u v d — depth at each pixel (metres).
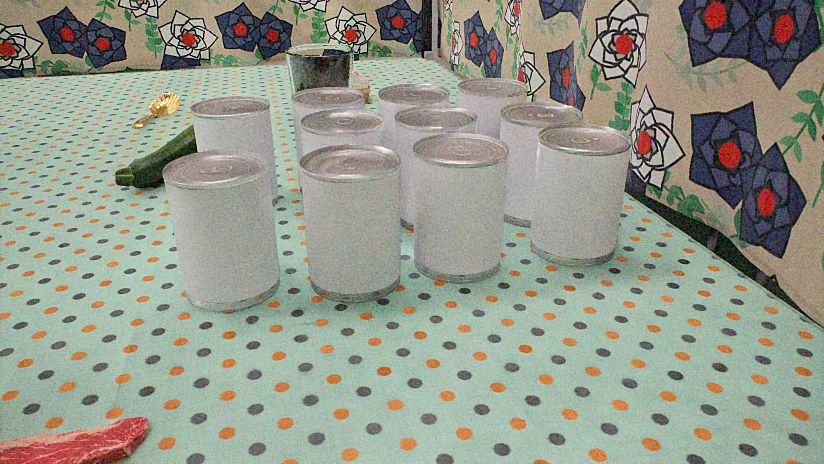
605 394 0.419
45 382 0.433
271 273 0.523
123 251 0.606
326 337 0.478
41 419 0.400
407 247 0.610
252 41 1.380
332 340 0.475
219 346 0.469
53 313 0.510
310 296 0.531
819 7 0.488
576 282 0.549
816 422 0.394
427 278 0.557
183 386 0.428
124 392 0.423
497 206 0.531
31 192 0.741
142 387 0.428
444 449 0.376
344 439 0.383
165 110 1.049
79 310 0.514
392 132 0.700
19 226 0.658
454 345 0.468
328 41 1.425
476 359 0.453
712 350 0.461
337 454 0.373
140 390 0.425
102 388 0.427
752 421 0.395
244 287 0.505
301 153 0.701
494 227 0.537
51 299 0.529
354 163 0.509
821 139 0.490
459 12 1.270
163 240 0.627
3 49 1.275
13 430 0.392
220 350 0.464
